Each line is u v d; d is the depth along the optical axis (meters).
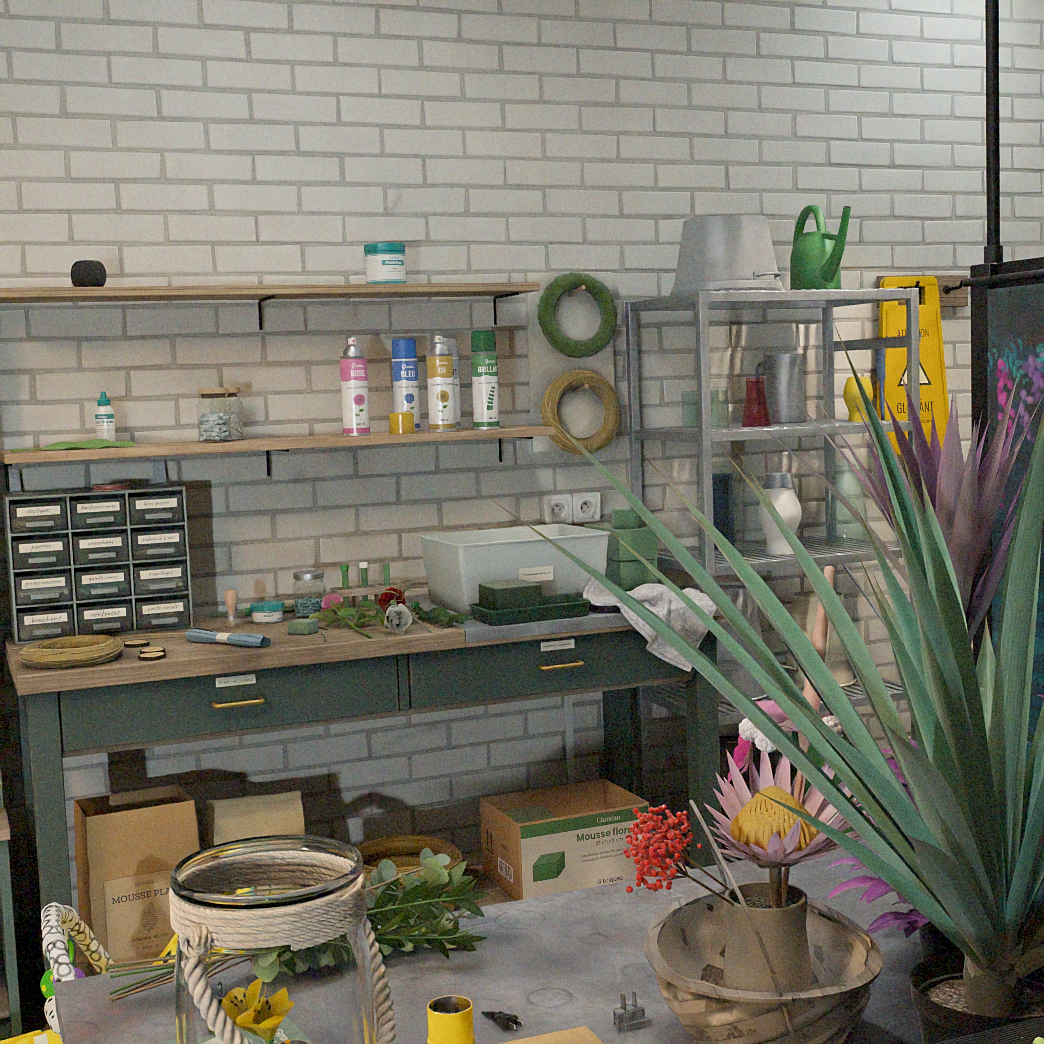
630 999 1.863
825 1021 1.567
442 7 3.790
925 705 1.260
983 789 1.437
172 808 3.228
